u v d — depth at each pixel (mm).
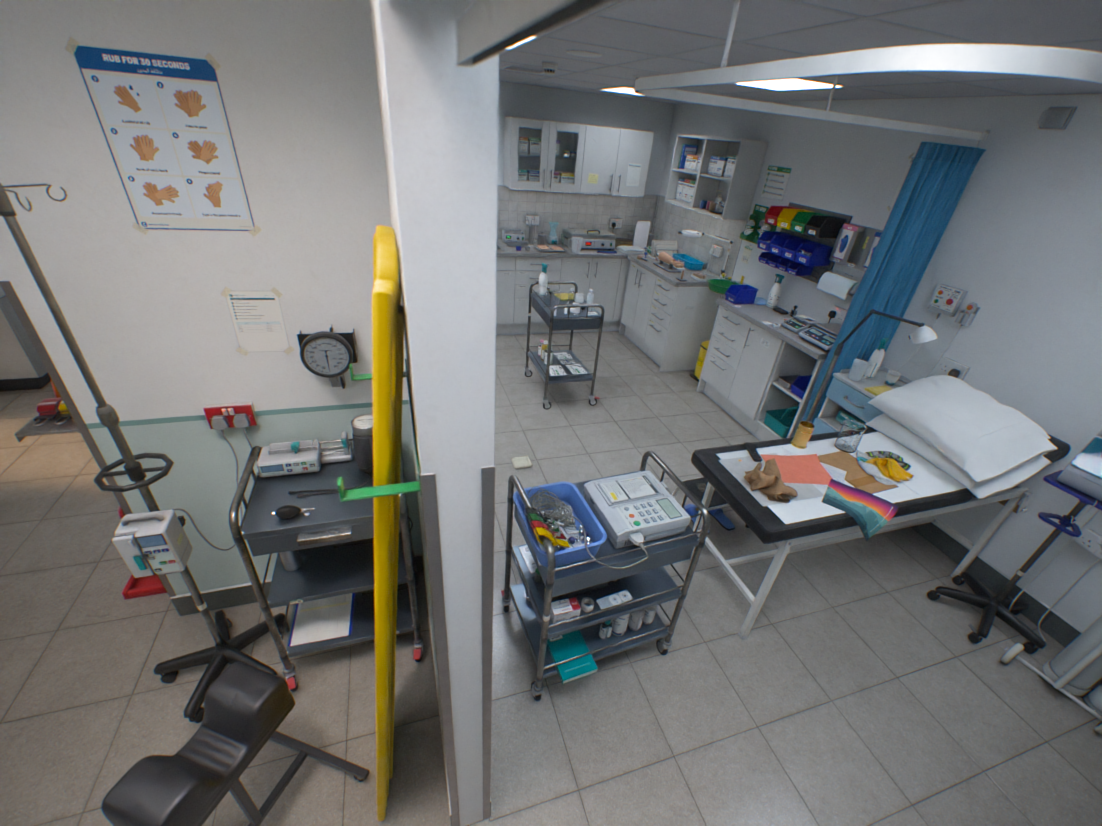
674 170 4823
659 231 5613
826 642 2315
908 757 1898
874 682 2159
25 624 2047
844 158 3297
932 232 2674
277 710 1337
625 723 1915
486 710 1234
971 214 2615
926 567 2808
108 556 2378
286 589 1728
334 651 2064
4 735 1697
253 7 1214
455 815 1518
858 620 2442
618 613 1835
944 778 1844
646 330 5025
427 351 671
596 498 1817
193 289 1498
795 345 3297
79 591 2201
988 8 1168
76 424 1597
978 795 1804
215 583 2111
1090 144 2151
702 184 4452
